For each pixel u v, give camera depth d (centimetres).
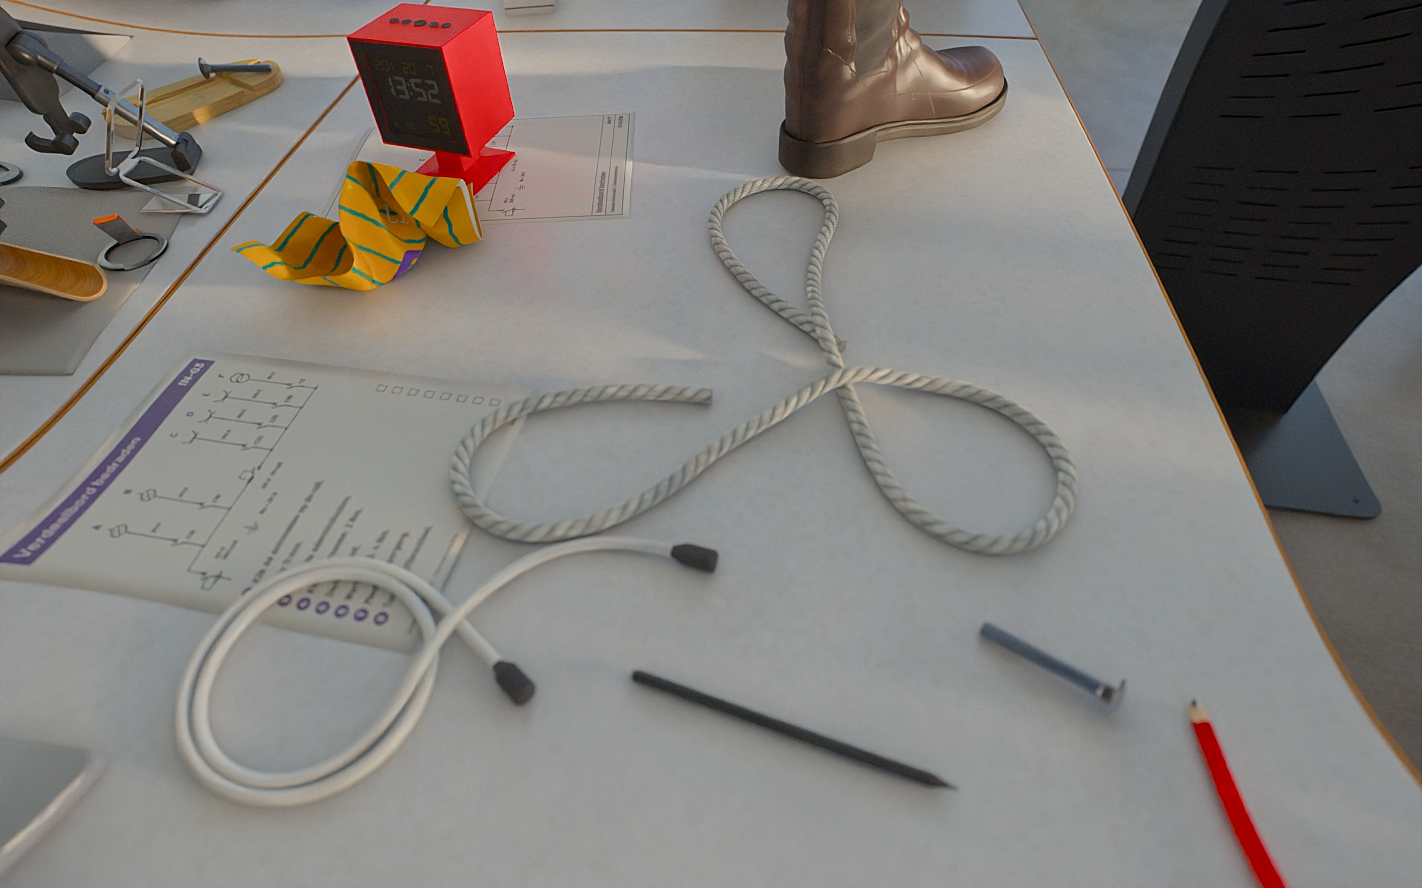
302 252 65.0
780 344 58.5
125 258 68.6
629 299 62.6
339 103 88.0
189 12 108.4
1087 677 39.1
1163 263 144.1
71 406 56.4
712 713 39.9
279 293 64.5
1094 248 65.4
